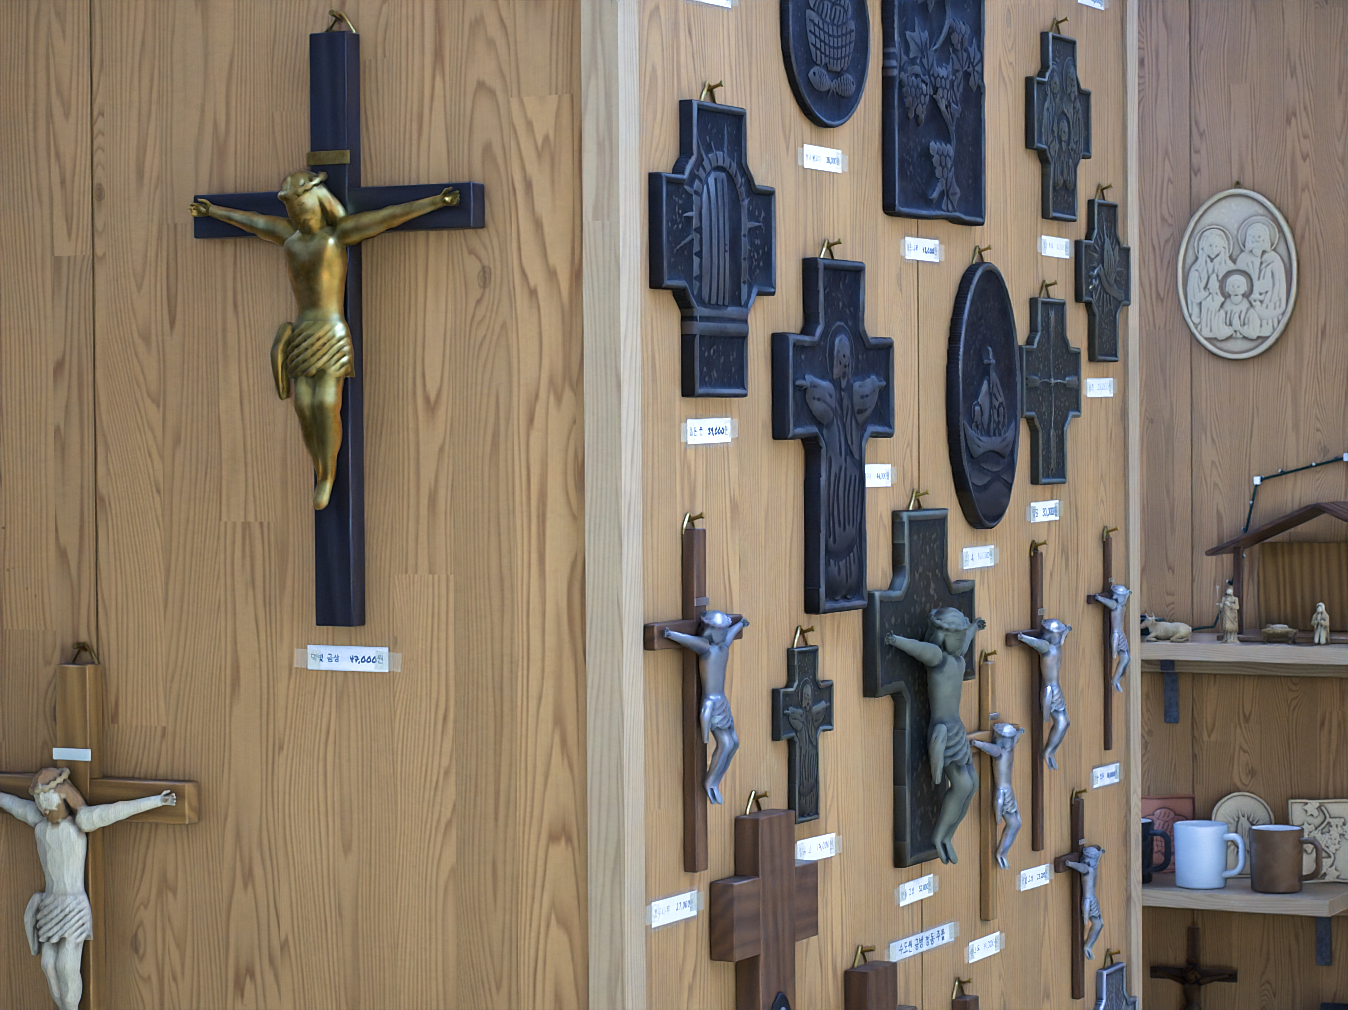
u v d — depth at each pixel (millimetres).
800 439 2300
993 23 2607
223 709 2211
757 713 2242
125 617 2246
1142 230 5194
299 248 2121
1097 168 2812
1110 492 2842
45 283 2270
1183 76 5157
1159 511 5191
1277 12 5086
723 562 2196
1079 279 2763
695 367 2138
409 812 2145
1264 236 5088
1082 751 2785
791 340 2254
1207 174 5143
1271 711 5116
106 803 2237
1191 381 5165
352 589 2143
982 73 2558
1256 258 5096
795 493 2293
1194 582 5168
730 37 2203
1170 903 4903
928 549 2472
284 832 2190
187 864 2227
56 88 2262
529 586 2100
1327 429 5065
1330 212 5055
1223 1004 5162
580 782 2087
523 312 2098
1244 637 4951
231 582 2205
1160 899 4910
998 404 2592
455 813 2129
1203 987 5176
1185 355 5166
